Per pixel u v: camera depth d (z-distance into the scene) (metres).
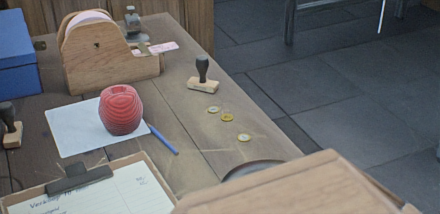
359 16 3.227
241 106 0.928
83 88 0.966
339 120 2.239
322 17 3.221
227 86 0.989
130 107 0.821
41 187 0.742
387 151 2.047
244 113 0.908
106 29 0.925
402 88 2.463
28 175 0.771
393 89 2.457
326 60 2.723
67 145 0.832
